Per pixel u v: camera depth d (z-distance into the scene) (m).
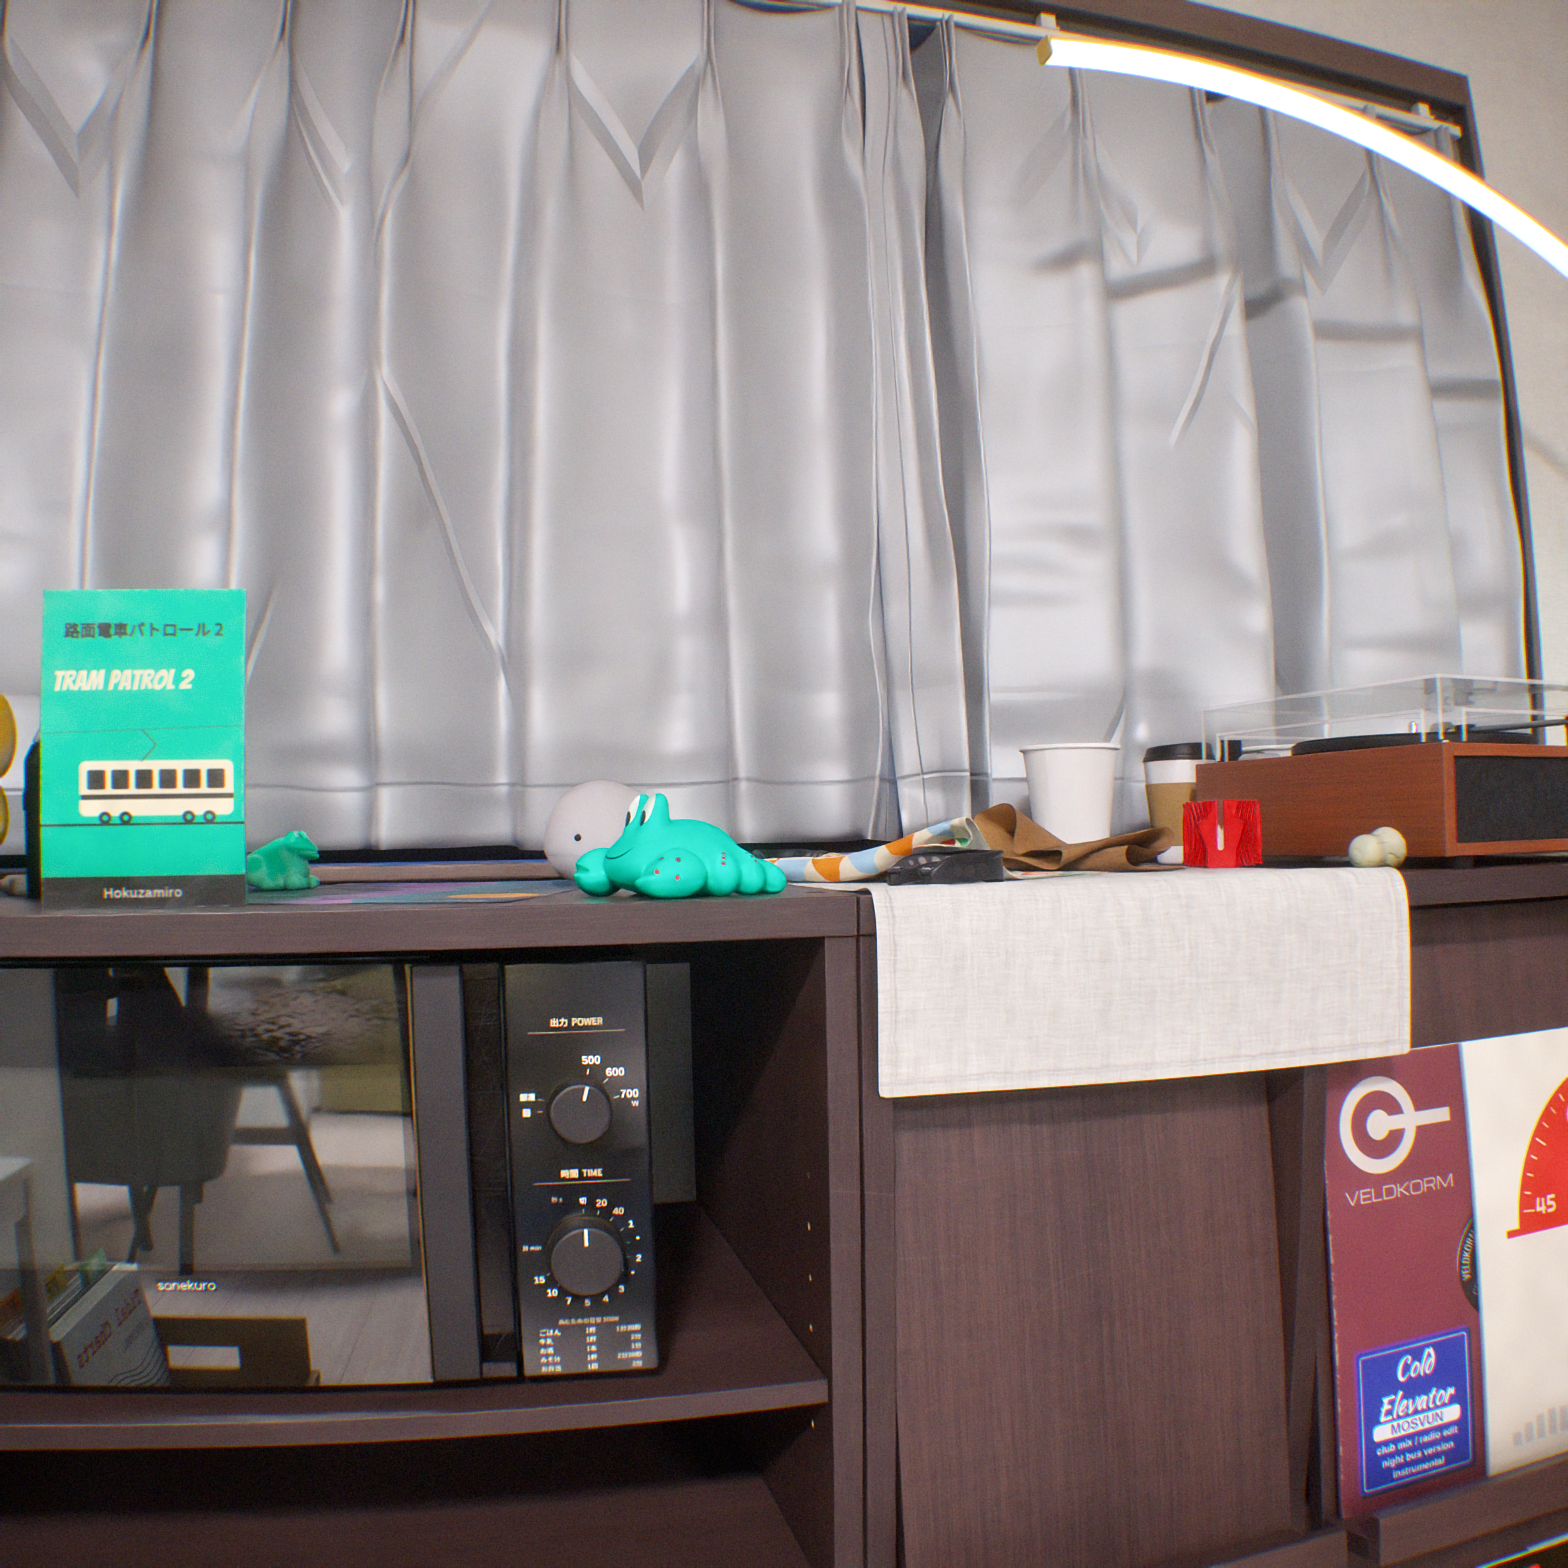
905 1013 0.713
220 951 0.636
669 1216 1.055
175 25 1.104
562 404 1.152
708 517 1.203
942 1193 0.760
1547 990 0.897
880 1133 0.721
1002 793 1.282
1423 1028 0.863
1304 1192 0.789
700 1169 1.092
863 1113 0.719
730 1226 0.976
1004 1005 0.727
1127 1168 0.790
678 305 1.226
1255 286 1.379
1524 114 1.478
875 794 1.180
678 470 1.217
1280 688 1.366
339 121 1.167
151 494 1.085
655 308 1.219
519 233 1.199
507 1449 0.926
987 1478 0.730
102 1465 0.851
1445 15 1.452
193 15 1.117
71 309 1.084
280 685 1.101
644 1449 0.932
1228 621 1.304
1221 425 1.307
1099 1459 0.748
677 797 1.196
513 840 1.191
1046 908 0.737
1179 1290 0.782
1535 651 1.424
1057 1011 0.734
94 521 1.035
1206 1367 0.776
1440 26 1.449
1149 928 0.750
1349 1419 0.782
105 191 1.095
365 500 1.155
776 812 1.197
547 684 1.140
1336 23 1.405
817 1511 0.744
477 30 1.166
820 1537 0.738
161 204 1.082
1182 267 1.332
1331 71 1.391
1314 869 0.797
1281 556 1.364
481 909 0.669
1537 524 1.445
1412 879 0.810
